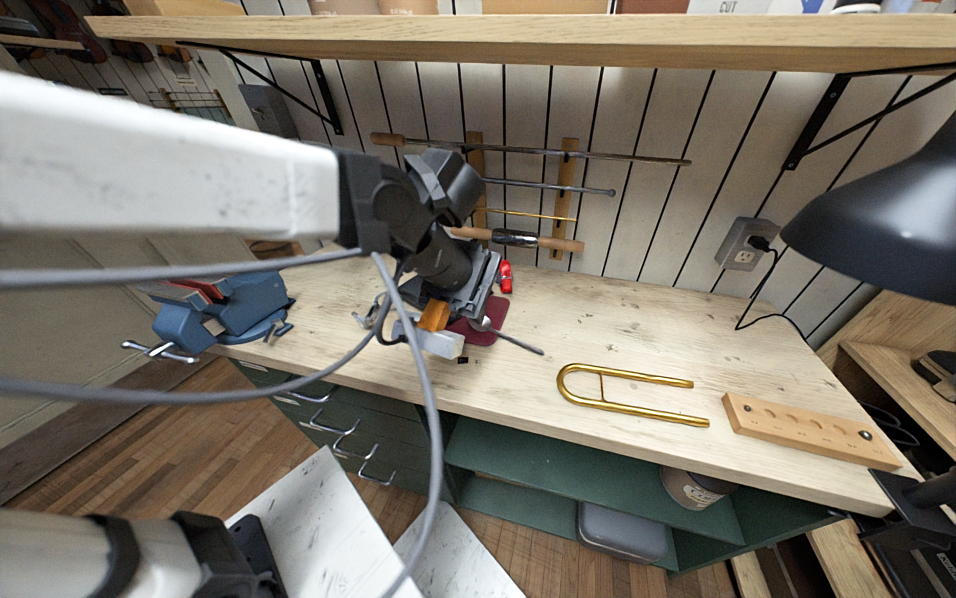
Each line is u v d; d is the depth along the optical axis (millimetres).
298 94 644
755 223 553
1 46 870
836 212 229
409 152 667
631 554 778
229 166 125
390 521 972
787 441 381
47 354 1009
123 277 101
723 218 598
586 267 749
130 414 1227
